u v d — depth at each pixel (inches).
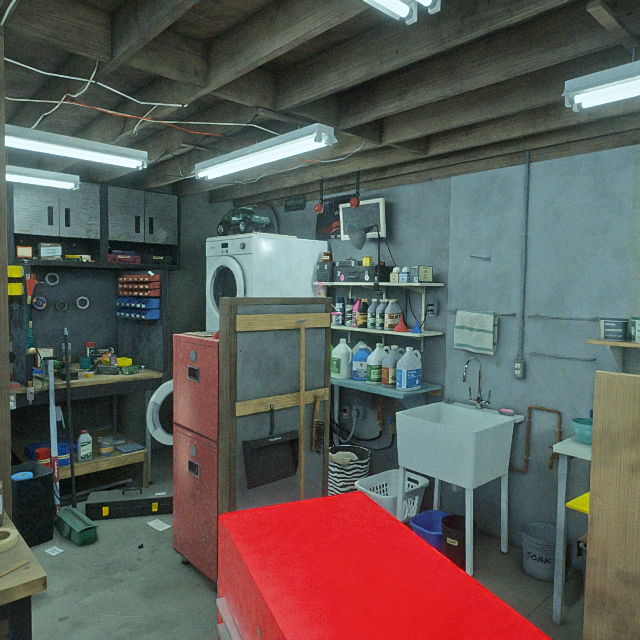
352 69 85.16
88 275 181.17
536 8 62.52
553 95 92.26
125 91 110.55
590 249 115.86
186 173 160.84
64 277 175.89
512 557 125.03
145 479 162.10
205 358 107.15
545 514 125.01
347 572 47.88
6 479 71.06
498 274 132.54
